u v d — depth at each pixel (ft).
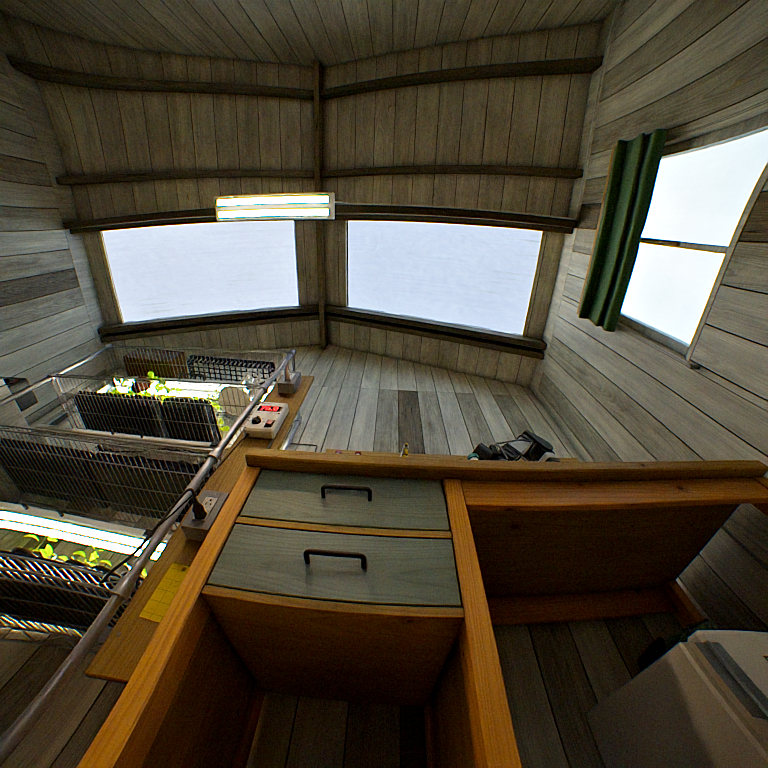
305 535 1.900
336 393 7.420
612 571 2.933
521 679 2.534
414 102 6.442
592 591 3.114
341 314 9.646
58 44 5.143
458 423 6.448
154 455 4.121
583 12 4.400
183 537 2.272
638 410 4.158
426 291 8.331
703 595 2.822
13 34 4.957
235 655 1.954
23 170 5.144
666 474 2.304
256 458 2.381
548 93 5.335
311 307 9.354
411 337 8.922
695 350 3.228
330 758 2.031
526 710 2.310
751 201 2.550
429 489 2.285
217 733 1.634
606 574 2.958
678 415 3.443
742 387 2.675
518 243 6.897
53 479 3.596
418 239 7.866
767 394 2.422
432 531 1.957
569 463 2.375
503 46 5.287
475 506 2.167
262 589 1.570
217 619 1.656
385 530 1.959
